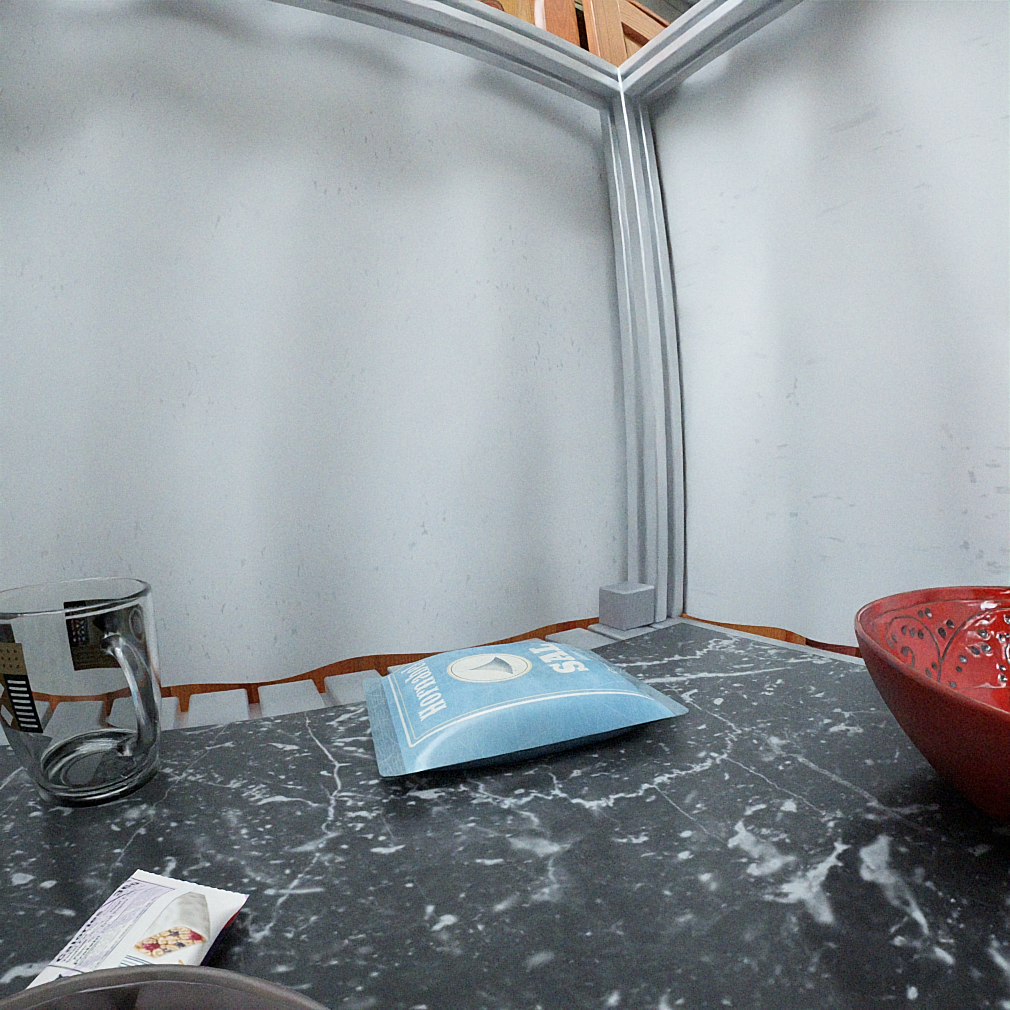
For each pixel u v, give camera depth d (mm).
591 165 481
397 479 389
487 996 97
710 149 408
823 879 123
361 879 143
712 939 109
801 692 270
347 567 376
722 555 437
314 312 344
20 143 224
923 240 262
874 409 317
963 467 257
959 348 250
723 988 92
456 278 398
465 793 199
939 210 243
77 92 234
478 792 200
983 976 71
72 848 130
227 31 282
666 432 463
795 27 302
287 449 335
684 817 171
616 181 454
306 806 183
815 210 330
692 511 465
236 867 140
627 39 697
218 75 286
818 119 310
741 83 362
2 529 239
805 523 373
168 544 301
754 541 418
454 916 127
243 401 317
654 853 152
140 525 289
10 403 238
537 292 443
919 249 266
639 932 117
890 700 145
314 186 334
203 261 301
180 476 304
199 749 220
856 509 333
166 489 299
